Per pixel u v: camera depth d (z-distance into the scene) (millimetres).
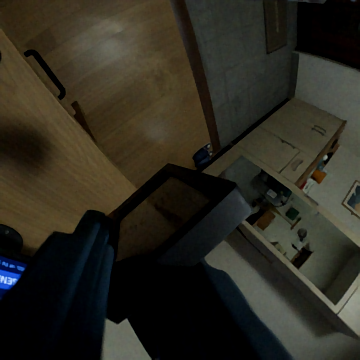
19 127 193
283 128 1808
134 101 1061
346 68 1215
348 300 822
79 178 308
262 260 1535
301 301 1214
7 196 229
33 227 295
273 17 1165
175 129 1405
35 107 194
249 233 1415
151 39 859
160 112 1227
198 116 1460
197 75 1195
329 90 1560
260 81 1630
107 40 736
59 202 307
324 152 1492
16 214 256
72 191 313
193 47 1029
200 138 1641
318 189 1712
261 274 1468
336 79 1397
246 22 1089
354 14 816
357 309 760
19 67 151
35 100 189
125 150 1248
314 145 1577
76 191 319
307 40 1426
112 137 1124
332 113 1718
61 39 604
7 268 190
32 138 215
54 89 597
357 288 836
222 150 1955
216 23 986
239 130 1933
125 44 802
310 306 1161
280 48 1479
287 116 1888
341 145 1869
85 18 601
